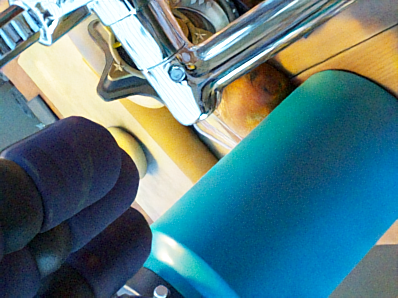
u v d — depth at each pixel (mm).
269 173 623
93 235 118
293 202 607
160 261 615
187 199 642
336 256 615
